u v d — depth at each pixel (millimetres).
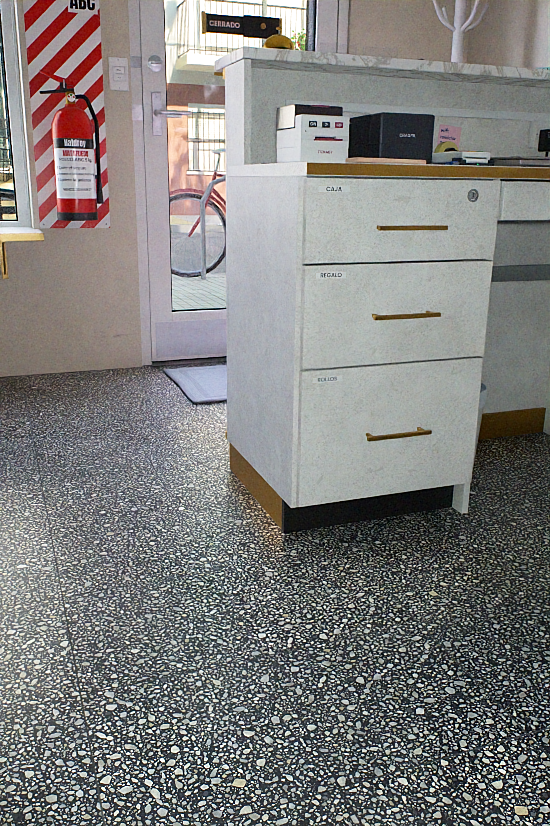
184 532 1681
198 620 1345
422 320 1585
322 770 1005
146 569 1519
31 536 1653
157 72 2897
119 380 2953
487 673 1209
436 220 1530
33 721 1089
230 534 1675
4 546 1606
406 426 1646
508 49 3040
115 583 1465
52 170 2840
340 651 1261
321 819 927
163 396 2742
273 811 938
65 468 2045
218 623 1336
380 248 1504
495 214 1575
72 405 2618
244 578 1489
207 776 992
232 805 946
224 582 1473
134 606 1386
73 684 1170
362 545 1632
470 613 1378
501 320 2238
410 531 1700
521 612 1383
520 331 2273
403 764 1017
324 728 1082
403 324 1571
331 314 1507
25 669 1204
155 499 1853
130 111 2880
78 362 3079
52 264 2937
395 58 1764
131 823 918
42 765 1007
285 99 1830
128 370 3111
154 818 926
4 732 1066
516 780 992
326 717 1105
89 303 3028
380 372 1585
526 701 1145
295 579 1488
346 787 977
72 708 1116
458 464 1727
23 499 1843
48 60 2732
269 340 1656
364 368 1568
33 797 955
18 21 2667
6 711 1108
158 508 1803
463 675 1203
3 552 1580
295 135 1546
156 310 3156
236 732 1072
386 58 1756
